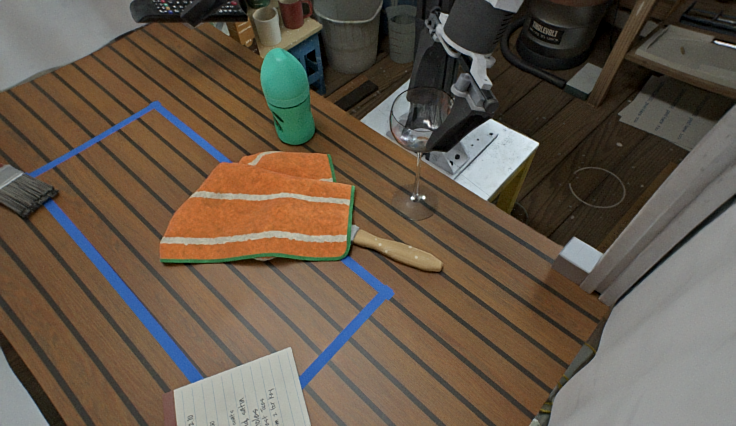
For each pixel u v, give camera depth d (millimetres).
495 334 544
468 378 517
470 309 563
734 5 1621
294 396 508
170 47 890
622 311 504
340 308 570
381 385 516
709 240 371
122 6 890
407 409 501
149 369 539
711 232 378
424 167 696
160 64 862
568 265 563
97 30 880
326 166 699
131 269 615
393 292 580
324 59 1975
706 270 336
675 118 1677
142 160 727
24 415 490
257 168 668
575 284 577
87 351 555
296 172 688
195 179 700
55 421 1187
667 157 1586
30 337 569
